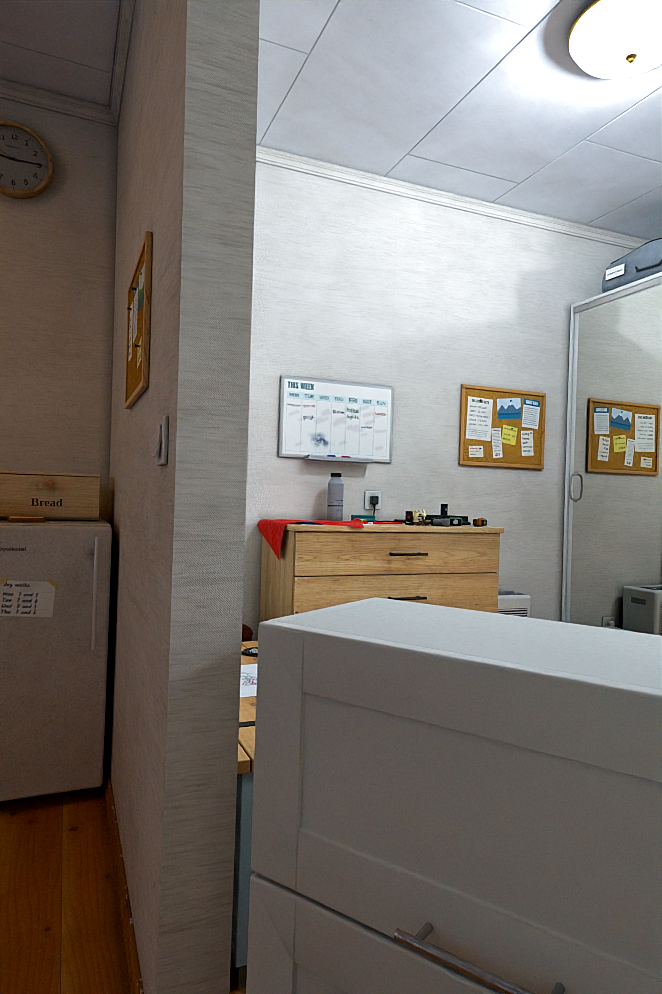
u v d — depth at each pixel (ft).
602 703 2.324
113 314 8.464
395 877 2.785
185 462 3.487
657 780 2.222
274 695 3.187
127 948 4.404
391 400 10.013
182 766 3.496
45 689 6.387
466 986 2.597
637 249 10.349
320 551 8.001
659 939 2.232
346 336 9.752
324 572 8.024
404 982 2.753
